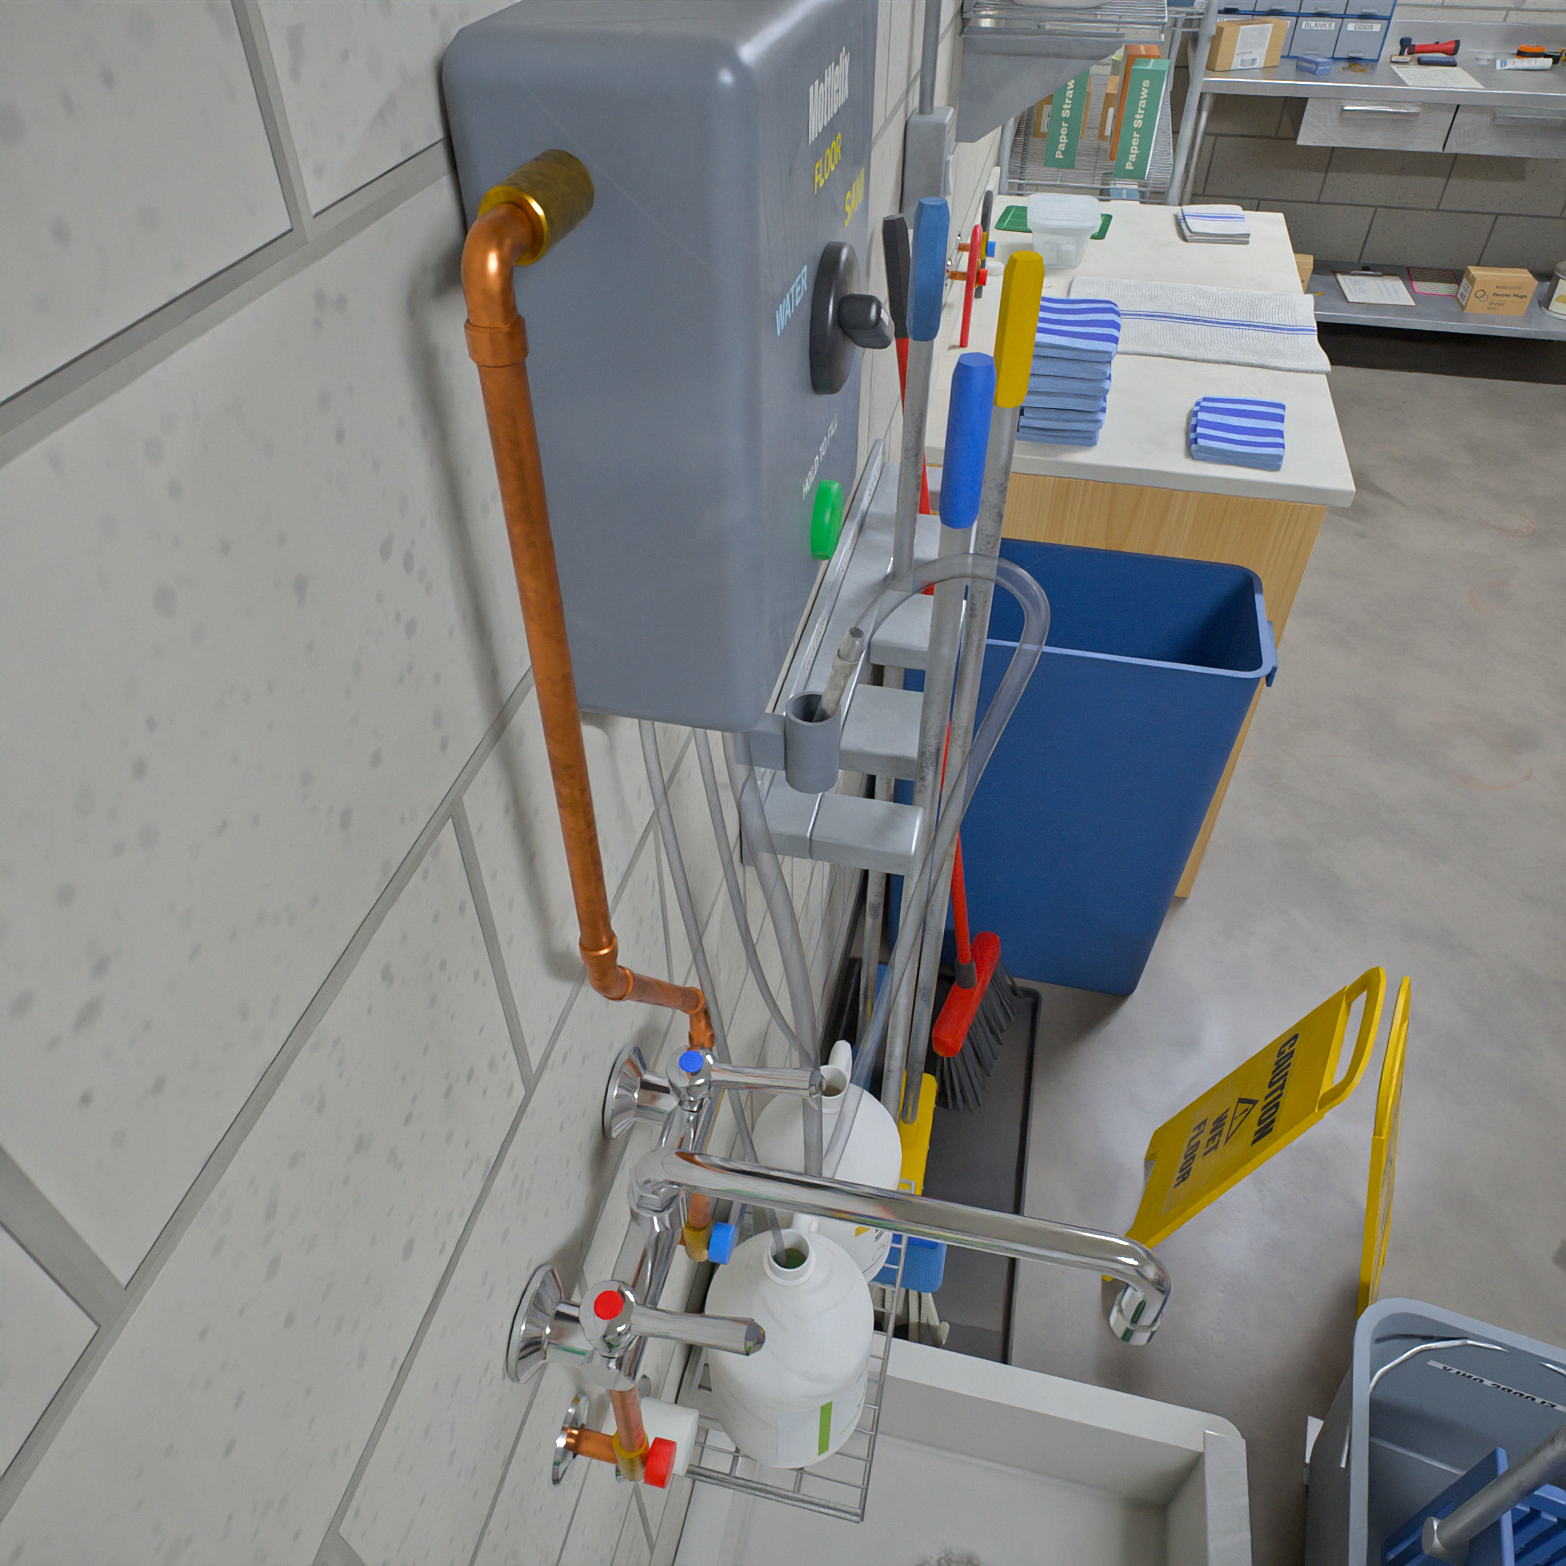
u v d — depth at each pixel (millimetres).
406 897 422
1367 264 4300
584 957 512
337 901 376
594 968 517
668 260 367
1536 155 3529
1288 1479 1542
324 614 344
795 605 528
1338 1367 1646
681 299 374
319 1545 434
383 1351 463
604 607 465
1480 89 3444
